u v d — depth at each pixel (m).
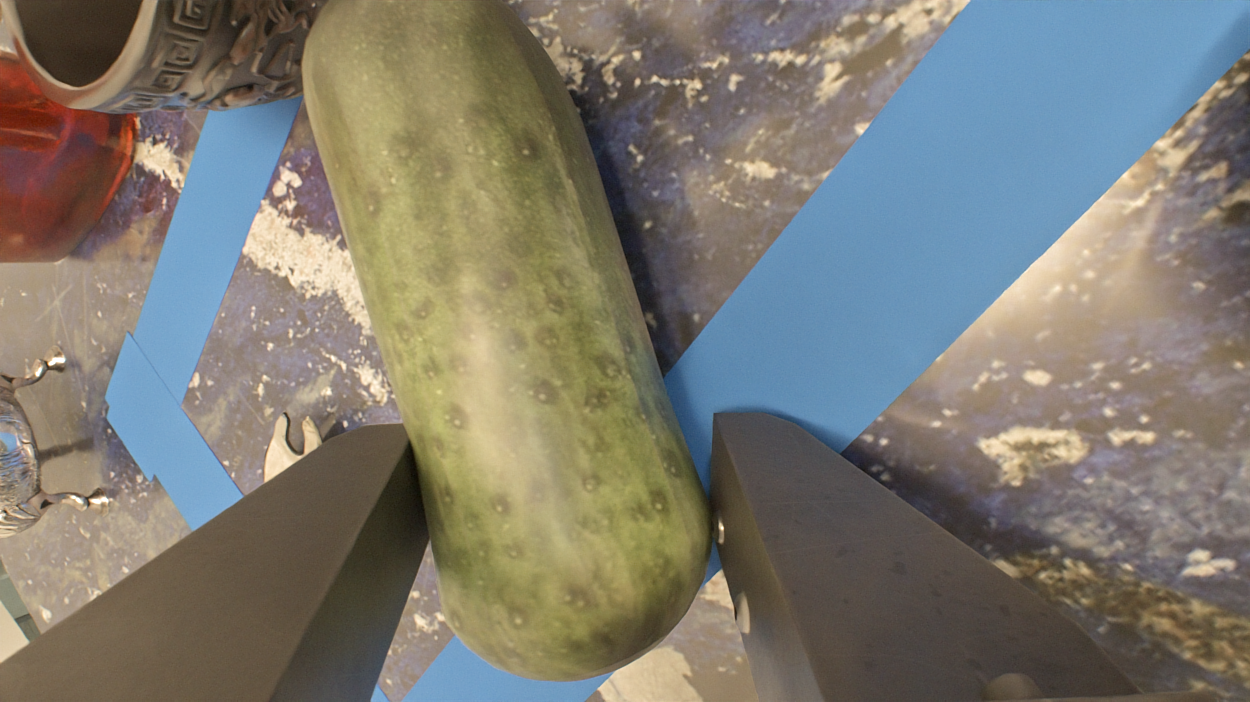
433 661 0.190
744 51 0.128
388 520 0.104
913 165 0.116
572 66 0.145
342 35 0.108
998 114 0.109
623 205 0.144
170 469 0.245
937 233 0.116
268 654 0.071
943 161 0.114
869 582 0.082
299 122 0.189
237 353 0.217
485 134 0.108
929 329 0.118
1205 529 0.103
